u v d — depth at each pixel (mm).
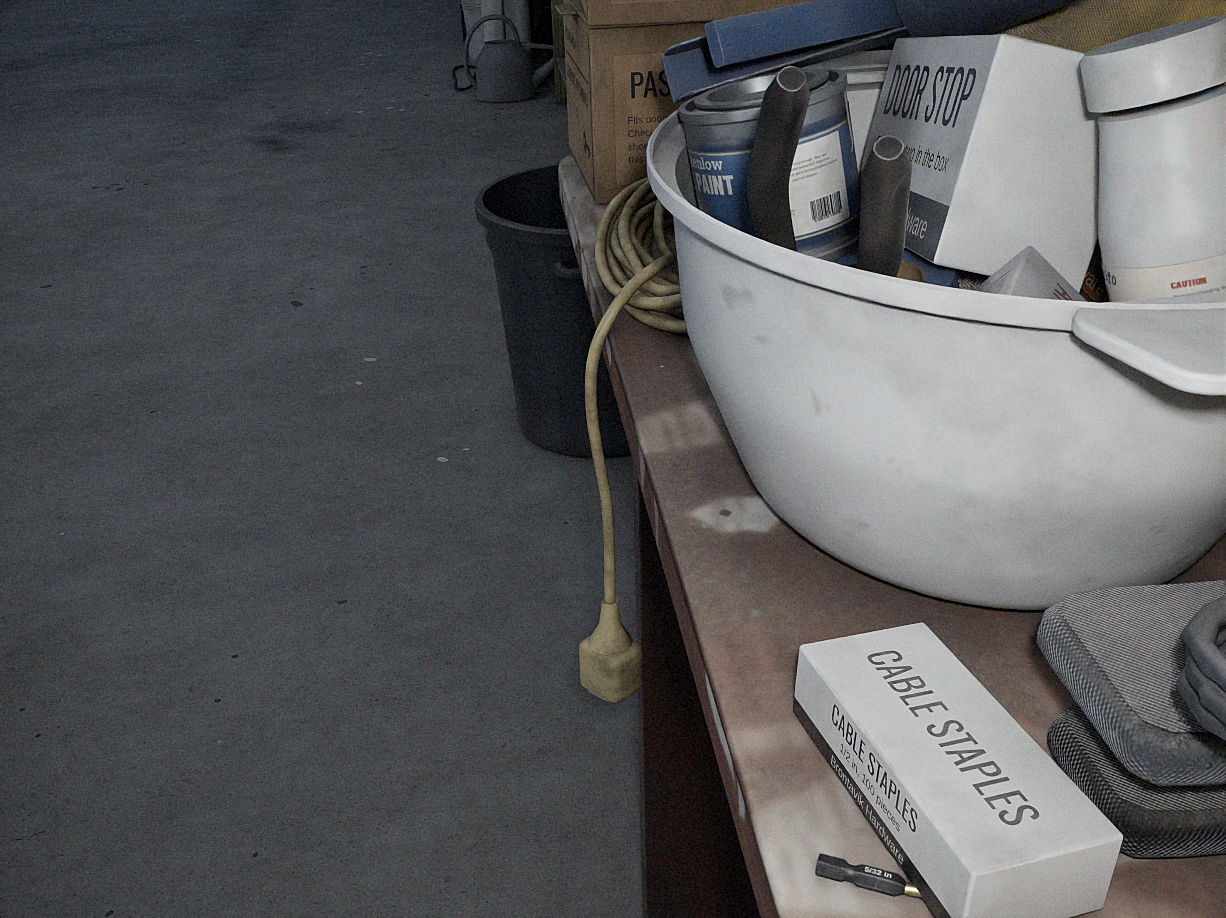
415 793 1419
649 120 936
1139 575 447
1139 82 378
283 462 2127
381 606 1745
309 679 1607
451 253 3048
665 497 569
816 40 545
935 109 489
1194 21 394
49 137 4212
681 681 1013
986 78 438
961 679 403
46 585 1817
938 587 465
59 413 2323
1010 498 406
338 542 1896
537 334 2004
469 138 4029
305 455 2147
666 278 768
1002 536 424
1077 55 434
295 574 1823
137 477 2096
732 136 508
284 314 2727
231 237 3209
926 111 500
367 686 1591
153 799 1424
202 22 6221
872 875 363
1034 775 362
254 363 2498
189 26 6126
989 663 457
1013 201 450
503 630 1687
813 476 459
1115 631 371
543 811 1389
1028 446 391
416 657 1641
